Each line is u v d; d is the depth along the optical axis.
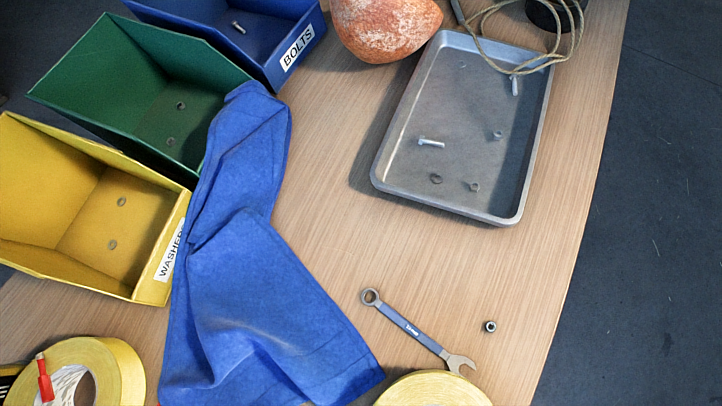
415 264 0.431
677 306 1.258
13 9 1.698
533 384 0.394
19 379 0.352
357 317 0.414
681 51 1.619
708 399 1.160
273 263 0.429
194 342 0.401
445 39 0.511
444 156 0.468
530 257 0.433
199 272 0.416
